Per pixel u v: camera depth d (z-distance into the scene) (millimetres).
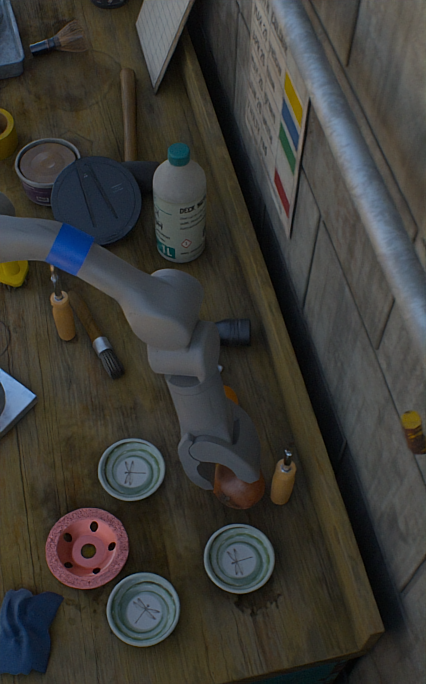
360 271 992
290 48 866
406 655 1082
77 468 1236
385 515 1065
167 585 1121
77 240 863
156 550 1170
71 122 1624
